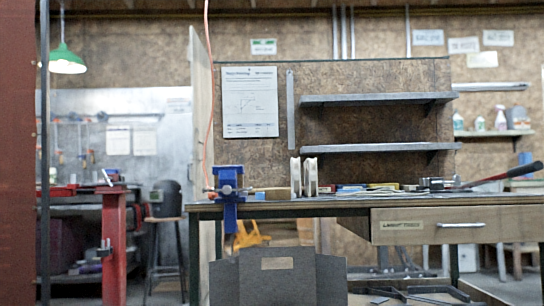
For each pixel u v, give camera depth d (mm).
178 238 3297
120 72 3991
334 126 1565
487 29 4109
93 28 4003
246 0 4056
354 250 3978
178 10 4033
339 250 3974
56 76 3973
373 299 1463
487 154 4054
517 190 3504
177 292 3367
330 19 4070
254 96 1557
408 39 4051
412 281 1573
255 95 1557
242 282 1138
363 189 1364
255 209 1021
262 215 1033
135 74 3994
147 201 3943
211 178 3542
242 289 1138
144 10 4024
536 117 4083
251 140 1554
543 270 1058
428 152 1551
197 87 3042
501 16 4118
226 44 4032
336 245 3975
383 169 1563
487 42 4102
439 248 4001
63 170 3934
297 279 1143
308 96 1458
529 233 1037
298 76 1570
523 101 4087
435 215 1032
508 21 4118
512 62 4101
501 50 4103
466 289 1492
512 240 1035
